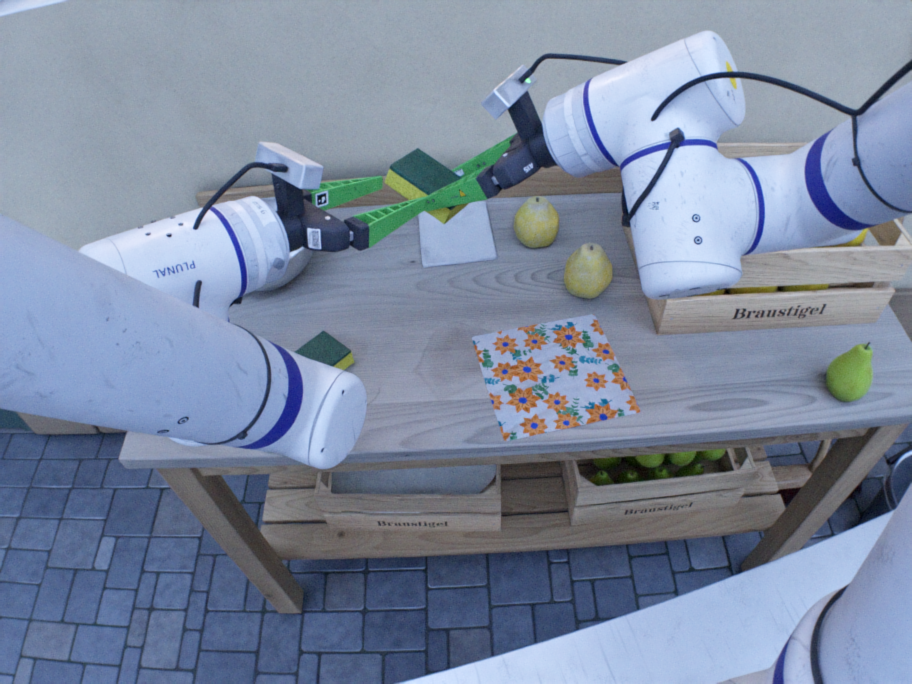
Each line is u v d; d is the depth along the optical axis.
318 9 1.011
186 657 1.469
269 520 1.483
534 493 1.498
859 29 1.034
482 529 1.432
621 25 1.046
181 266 0.567
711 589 0.714
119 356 0.335
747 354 0.979
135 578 1.611
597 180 1.248
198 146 1.198
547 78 1.121
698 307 0.967
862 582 0.310
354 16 1.023
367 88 1.126
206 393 0.417
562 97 0.664
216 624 1.526
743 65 1.099
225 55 1.062
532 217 1.118
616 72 0.617
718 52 0.557
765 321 0.996
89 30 1.002
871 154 0.451
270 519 1.483
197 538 1.689
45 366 0.292
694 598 0.708
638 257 0.620
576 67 1.105
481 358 1.001
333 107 1.152
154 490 1.793
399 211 0.731
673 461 1.379
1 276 0.258
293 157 0.632
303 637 1.502
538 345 1.013
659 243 0.587
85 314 0.309
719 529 1.405
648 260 0.601
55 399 0.313
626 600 1.526
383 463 1.009
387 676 1.434
